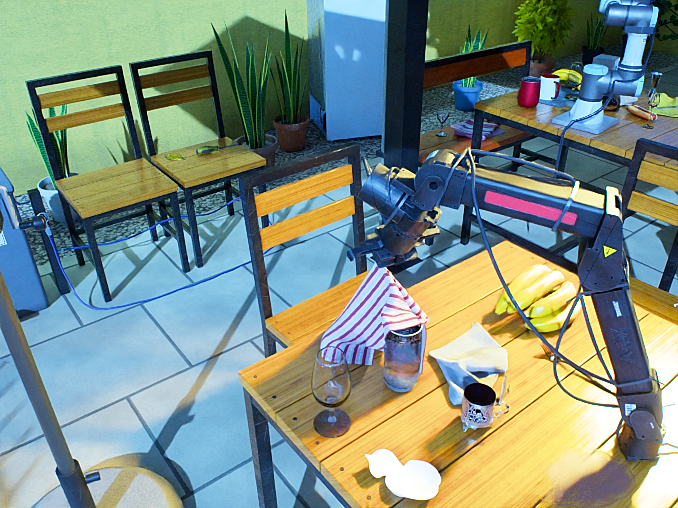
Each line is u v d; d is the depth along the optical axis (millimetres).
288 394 1061
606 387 1062
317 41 3906
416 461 915
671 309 1711
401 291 1060
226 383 2093
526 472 913
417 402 1043
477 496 877
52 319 2411
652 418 859
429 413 1020
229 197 3126
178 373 2137
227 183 3081
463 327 1222
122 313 2445
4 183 2186
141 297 2542
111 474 1669
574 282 1361
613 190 788
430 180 805
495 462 930
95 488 1624
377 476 894
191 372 2141
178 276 2681
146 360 2197
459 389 1048
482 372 1103
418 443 964
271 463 1241
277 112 4310
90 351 2240
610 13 2061
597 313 825
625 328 819
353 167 1732
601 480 897
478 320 1242
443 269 2721
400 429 990
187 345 2270
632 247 2881
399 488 880
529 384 1079
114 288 2601
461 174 791
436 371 1110
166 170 2626
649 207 1775
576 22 6172
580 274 786
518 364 1125
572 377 1093
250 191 1523
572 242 2587
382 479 905
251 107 3438
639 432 880
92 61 3363
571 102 2314
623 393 874
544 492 881
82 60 3327
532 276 1239
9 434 1888
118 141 3659
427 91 5170
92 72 2471
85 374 2132
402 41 2204
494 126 3010
